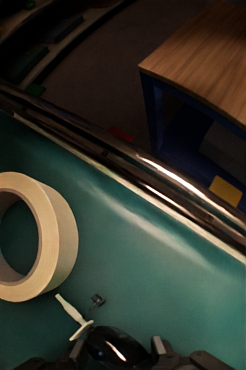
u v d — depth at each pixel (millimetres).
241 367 118
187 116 669
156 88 371
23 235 192
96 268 172
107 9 944
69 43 937
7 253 192
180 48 317
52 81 1017
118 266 169
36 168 203
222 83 287
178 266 159
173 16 984
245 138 294
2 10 658
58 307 170
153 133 566
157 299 156
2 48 1051
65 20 905
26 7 602
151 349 138
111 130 683
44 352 162
